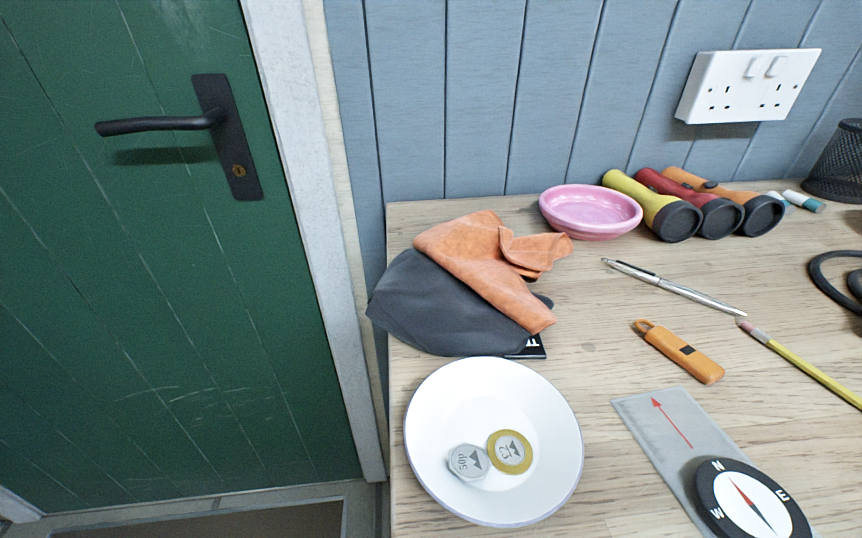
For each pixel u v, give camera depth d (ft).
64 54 1.352
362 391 2.642
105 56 1.368
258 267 1.984
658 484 0.705
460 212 1.666
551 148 1.735
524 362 0.954
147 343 2.221
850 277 1.191
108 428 2.662
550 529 0.647
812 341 0.997
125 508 3.345
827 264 1.289
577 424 0.723
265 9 1.299
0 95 1.405
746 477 0.678
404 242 1.458
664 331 0.987
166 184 1.670
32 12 1.273
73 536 3.146
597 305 1.131
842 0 1.492
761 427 0.797
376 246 1.955
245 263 1.960
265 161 1.655
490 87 1.548
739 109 1.597
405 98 1.539
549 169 1.797
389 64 1.459
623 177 1.703
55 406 2.466
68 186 1.631
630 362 0.948
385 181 1.746
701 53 1.523
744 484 0.669
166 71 1.415
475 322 0.968
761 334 0.990
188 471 3.114
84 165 1.586
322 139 1.581
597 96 1.616
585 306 1.128
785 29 1.534
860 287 1.140
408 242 1.458
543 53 1.493
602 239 1.426
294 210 1.843
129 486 3.157
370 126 1.591
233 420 2.760
